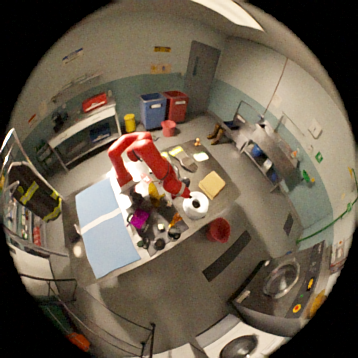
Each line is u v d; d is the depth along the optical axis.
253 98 2.004
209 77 2.461
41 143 1.042
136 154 0.479
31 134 0.656
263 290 0.689
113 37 0.654
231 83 2.274
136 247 0.611
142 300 0.980
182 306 1.003
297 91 0.888
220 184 0.883
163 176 0.526
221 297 1.088
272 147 1.732
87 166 1.829
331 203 0.761
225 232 1.453
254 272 1.226
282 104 1.419
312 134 0.986
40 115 0.671
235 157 2.496
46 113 0.792
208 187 0.850
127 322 0.724
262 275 0.990
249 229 1.661
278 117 1.675
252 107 2.126
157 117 2.254
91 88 1.273
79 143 1.823
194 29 1.045
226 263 1.359
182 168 0.952
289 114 1.380
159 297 1.043
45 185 0.472
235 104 2.553
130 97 1.983
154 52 1.362
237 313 0.908
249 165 2.453
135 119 2.506
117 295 0.938
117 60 1.145
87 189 0.726
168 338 0.662
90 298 0.764
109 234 0.611
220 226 1.582
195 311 0.967
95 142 1.866
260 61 1.197
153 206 0.759
